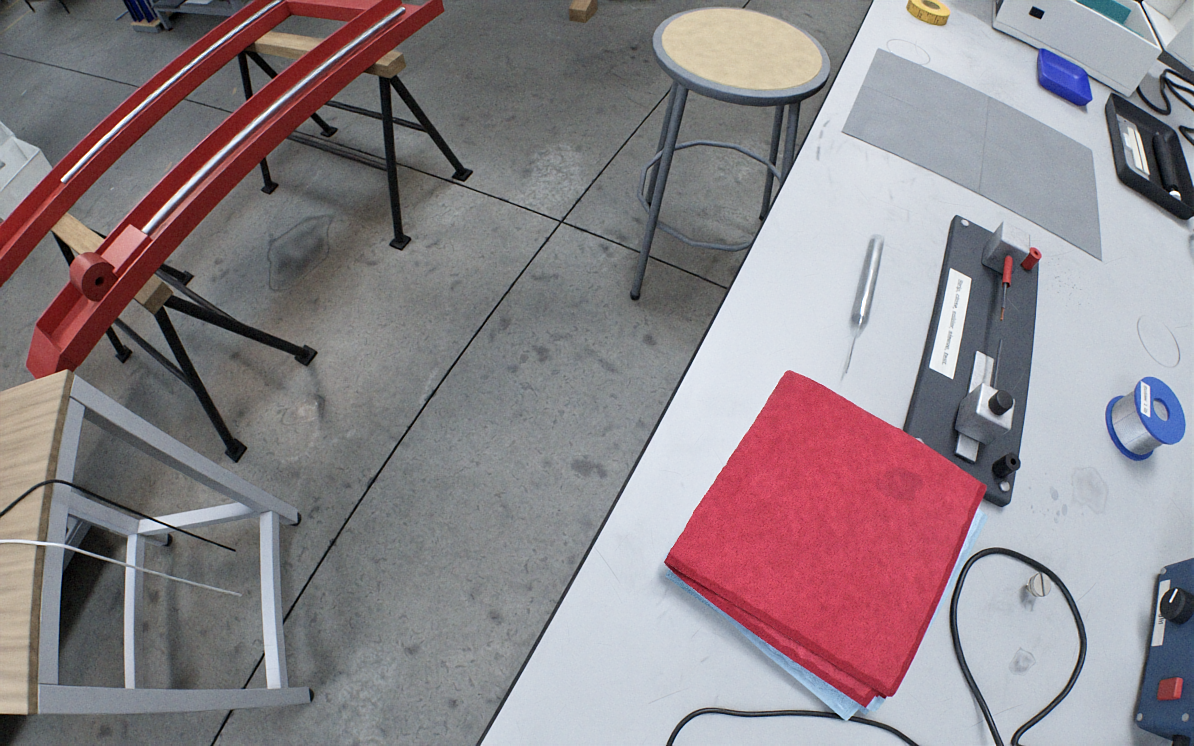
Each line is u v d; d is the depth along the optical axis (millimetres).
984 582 313
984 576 315
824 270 421
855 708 276
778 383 352
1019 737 264
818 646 279
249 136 1015
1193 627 247
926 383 364
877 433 332
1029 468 347
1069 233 450
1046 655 289
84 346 793
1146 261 441
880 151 488
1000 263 401
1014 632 298
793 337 393
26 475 509
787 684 292
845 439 332
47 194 1015
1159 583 297
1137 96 596
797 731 280
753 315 402
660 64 959
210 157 1021
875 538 304
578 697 291
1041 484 341
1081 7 532
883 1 645
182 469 840
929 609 285
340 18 1264
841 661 275
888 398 372
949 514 309
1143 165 500
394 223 1526
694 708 288
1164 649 263
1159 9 562
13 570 455
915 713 280
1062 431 359
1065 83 578
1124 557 314
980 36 621
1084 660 281
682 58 944
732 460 326
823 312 403
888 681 269
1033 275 410
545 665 299
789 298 409
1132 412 336
